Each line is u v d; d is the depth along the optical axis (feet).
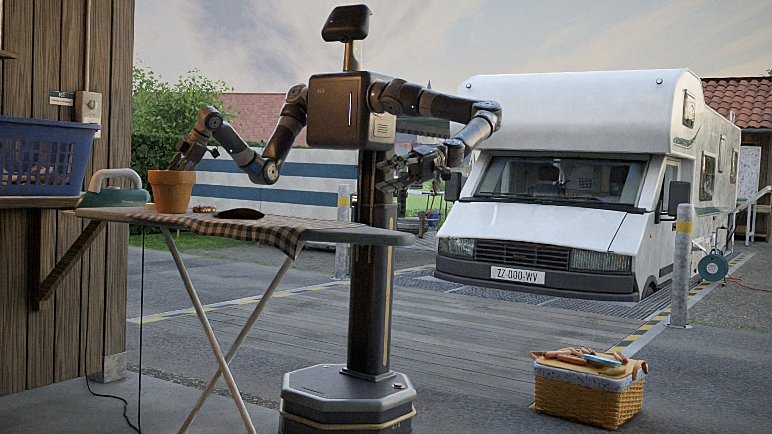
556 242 21.559
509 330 16.350
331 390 8.445
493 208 24.189
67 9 10.168
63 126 8.613
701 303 21.315
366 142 8.131
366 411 8.114
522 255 22.121
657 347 15.315
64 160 8.720
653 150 22.527
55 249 10.295
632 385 10.481
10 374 9.807
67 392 10.584
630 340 15.869
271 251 29.423
